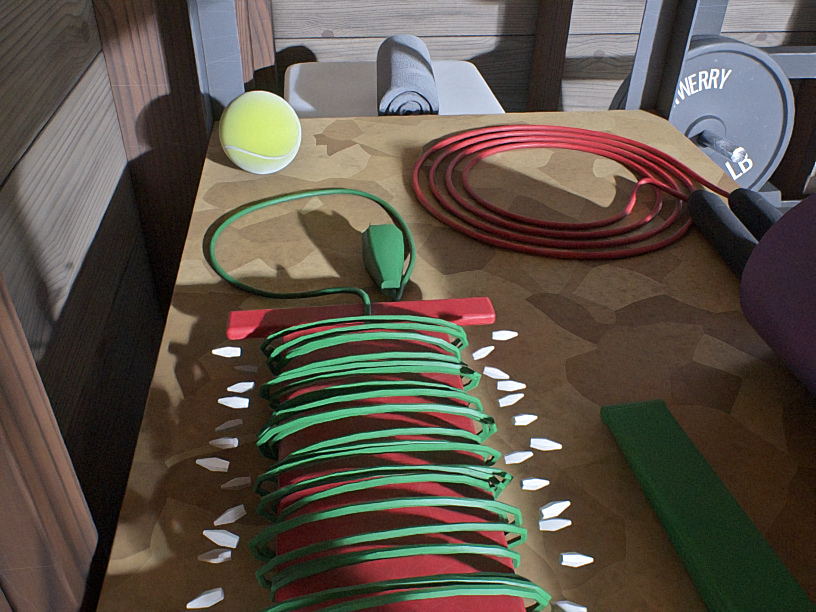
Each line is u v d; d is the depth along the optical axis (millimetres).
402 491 301
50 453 267
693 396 390
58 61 555
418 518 290
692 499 308
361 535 269
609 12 1427
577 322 442
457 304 412
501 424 369
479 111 1065
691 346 425
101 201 644
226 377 394
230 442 321
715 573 279
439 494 300
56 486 271
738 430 369
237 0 1209
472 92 1132
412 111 932
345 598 261
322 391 334
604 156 645
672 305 459
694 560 291
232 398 323
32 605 280
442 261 496
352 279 475
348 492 300
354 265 489
